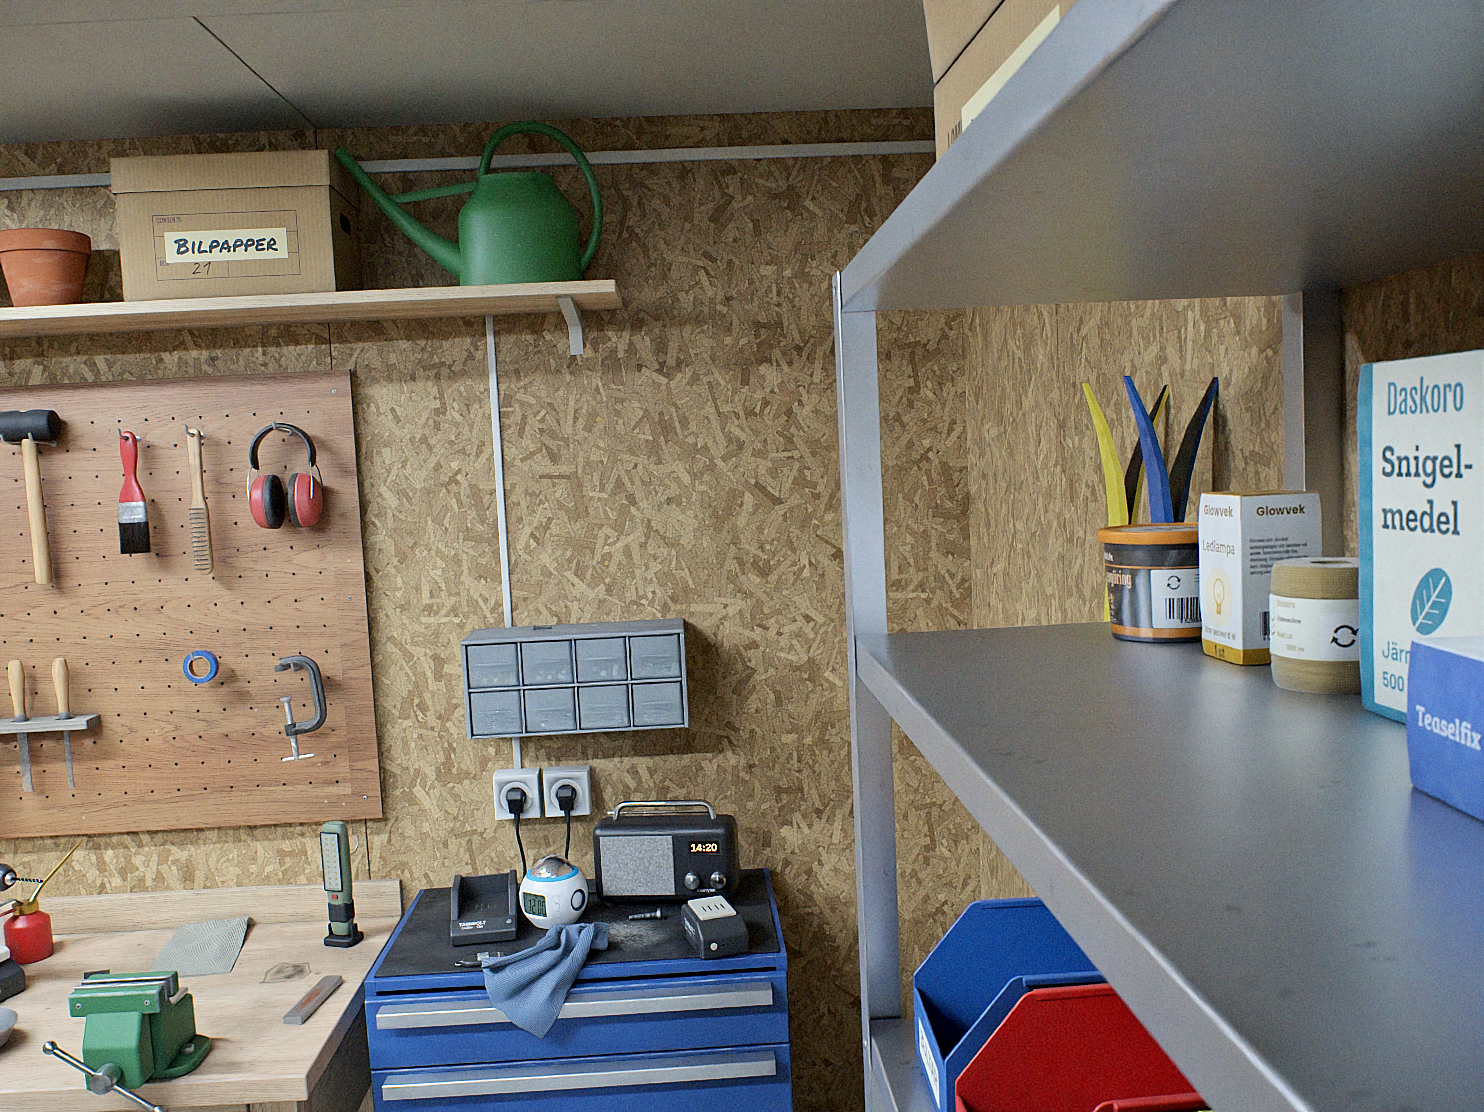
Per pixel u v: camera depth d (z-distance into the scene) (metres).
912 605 2.421
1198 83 0.403
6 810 2.334
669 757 2.421
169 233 2.057
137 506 2.249
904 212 0.716
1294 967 0.359
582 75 2.054
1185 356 1.345
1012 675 0.837
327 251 2.083
